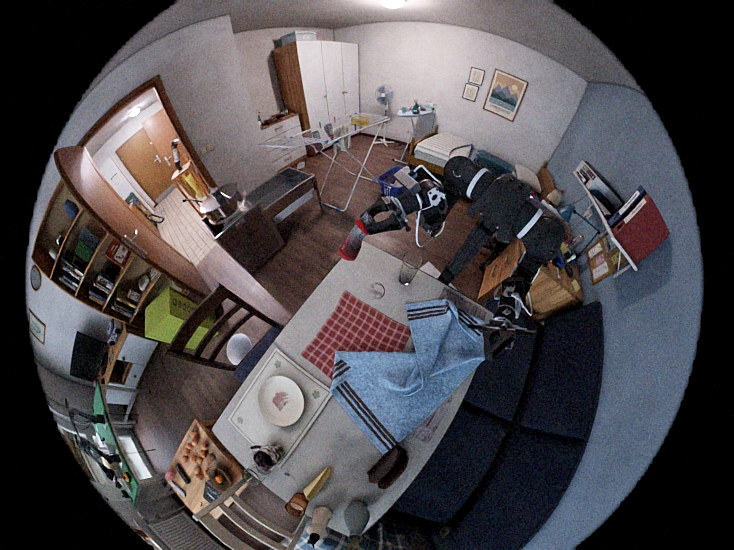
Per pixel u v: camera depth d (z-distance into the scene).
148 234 0.894
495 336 0.349
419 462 0.428
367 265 0.792
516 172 1.894
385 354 0.601
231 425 0.466
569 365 0.536
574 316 0.645
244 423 0.475
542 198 1.622
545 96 0.899
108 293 0.618
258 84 1.436
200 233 1.978
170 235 2.042
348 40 1.472
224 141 1.242
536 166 1.832
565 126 1.012
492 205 0.379
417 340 0.634
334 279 0.761
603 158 0.486
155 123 1.079
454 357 0.586
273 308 1.469
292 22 0.750
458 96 1.744
